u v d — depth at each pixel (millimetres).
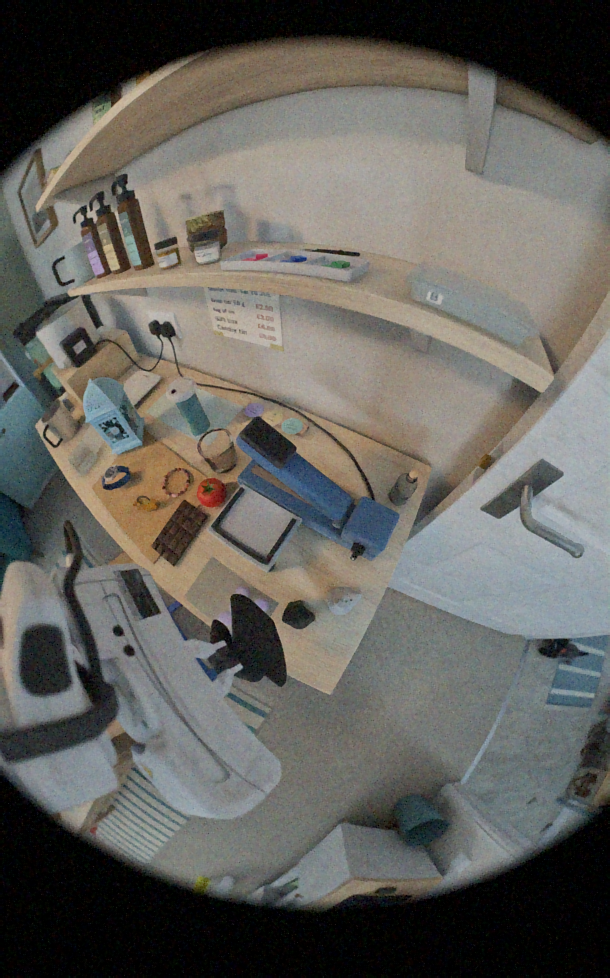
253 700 825
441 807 408
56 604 54
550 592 442
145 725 73
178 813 355
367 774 625
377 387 472
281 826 410
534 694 754
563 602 456
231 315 475
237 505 434
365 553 408
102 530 1167
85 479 490
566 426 185
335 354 455
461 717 760
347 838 296
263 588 407
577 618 473
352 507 443
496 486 308
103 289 291
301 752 696
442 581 724
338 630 376
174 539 429
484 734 682
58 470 1347
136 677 87
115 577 139
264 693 850
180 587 395
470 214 164
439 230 201
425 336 206
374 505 393
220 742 92
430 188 158
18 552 773
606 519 218
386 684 886
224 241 261
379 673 915
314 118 106
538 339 173
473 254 206
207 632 974
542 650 862
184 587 396
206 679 131
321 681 330
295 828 407
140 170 180
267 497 448
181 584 398
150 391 646
